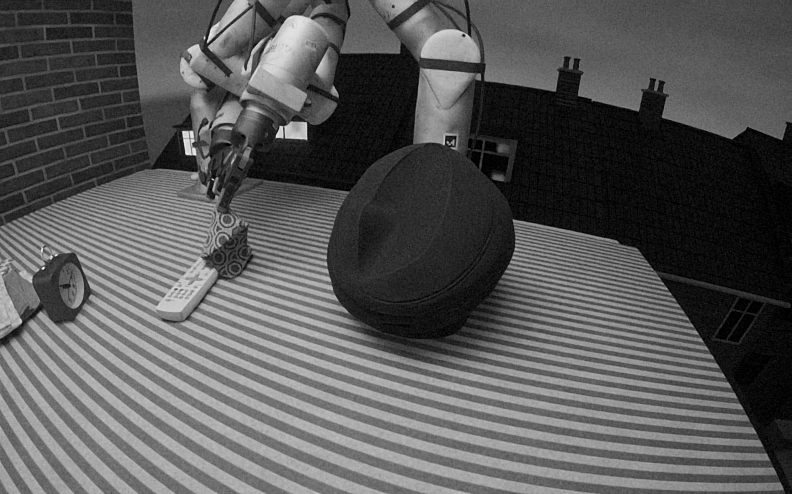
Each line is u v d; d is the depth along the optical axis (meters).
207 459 0.255
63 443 0.223
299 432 0.299
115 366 0.330
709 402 0.312
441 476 0.266
